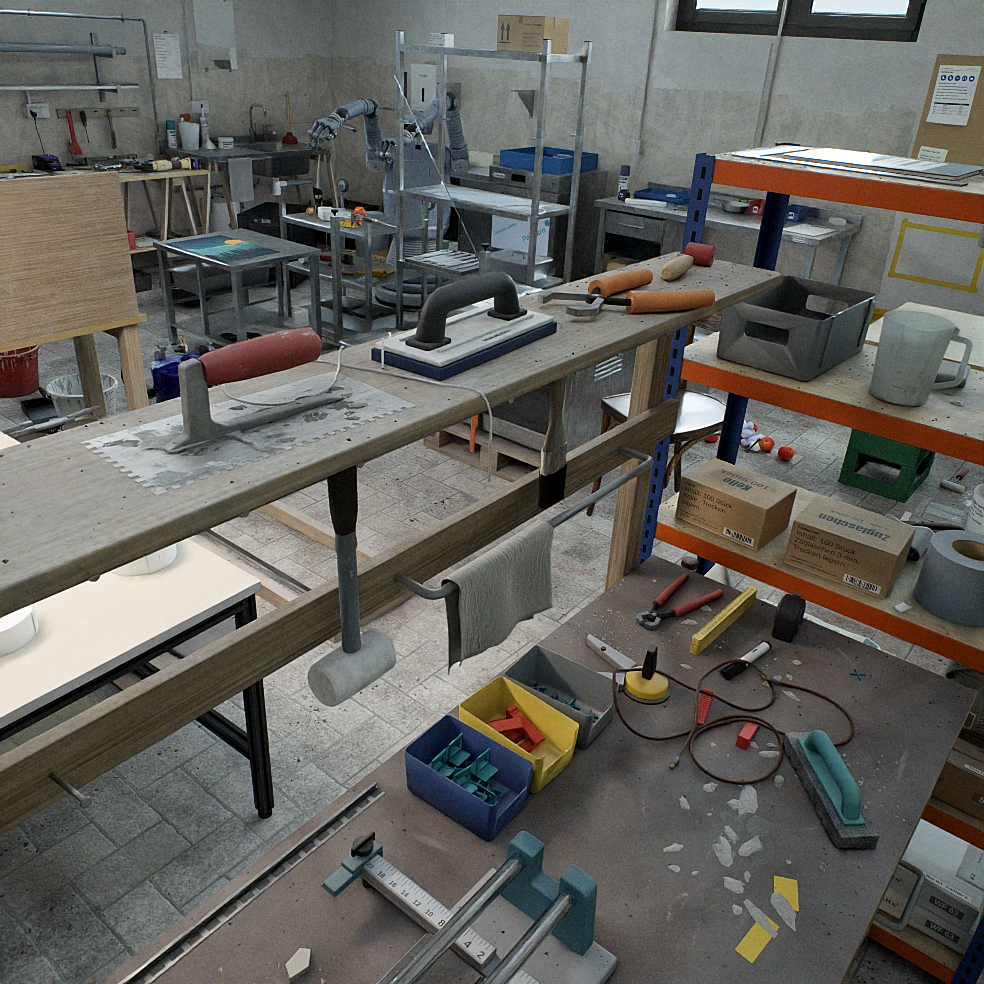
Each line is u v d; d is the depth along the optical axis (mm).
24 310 2948
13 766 779
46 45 5744
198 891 1985
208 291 4977
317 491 3713
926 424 1473
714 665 1538
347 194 8062
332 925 1057
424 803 1231
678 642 1592
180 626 1728
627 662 1507
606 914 1089
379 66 7316
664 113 5889
